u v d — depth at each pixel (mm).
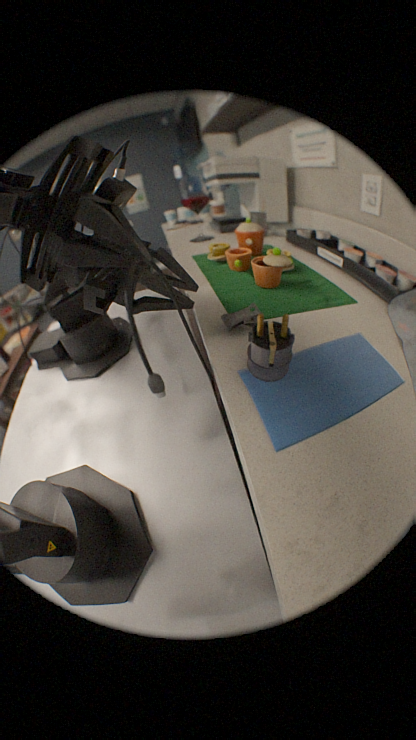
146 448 275
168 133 1535
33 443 302
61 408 352
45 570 100
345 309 267
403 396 150
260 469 150
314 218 523
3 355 1237
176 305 224
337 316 259
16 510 123
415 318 219
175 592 135
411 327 208
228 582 138
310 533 103
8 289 2539
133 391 351
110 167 1759
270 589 121
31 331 1561
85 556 126
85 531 145
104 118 1099
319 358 211
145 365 172
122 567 155
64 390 385
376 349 200
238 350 247
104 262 150
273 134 453
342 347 215
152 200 2235
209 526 190
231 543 171
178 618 109
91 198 119
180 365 373
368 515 94
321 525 105
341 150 262
